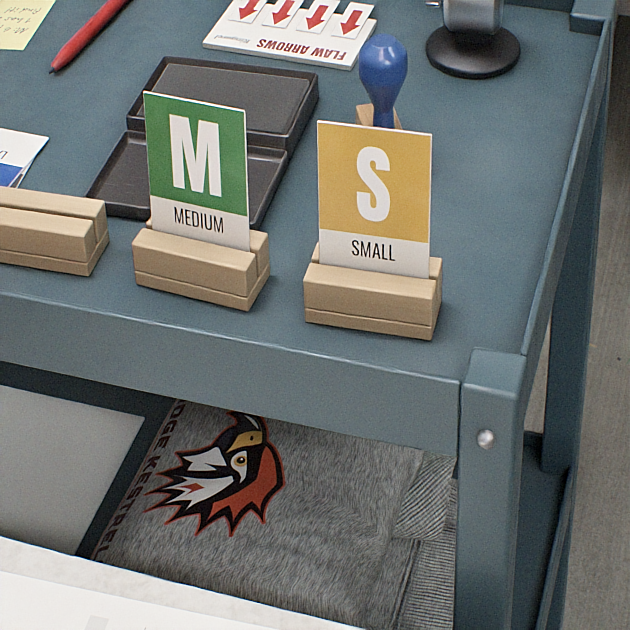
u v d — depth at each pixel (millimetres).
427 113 908
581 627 1769
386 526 1057
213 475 1069
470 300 768
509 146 876
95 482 1197
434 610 1078
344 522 1036
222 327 760
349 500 1051
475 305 765
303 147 884
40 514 1172
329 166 729
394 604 1084
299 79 916
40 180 870
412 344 743
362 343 746
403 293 734
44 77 962
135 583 798
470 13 922
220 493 1053
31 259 801
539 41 971
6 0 1048
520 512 1156
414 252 740
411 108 913
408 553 1121
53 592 794
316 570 1000
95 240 805
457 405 708
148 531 1034
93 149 893
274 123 878
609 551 1859
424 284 739
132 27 1008
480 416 706
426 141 708
